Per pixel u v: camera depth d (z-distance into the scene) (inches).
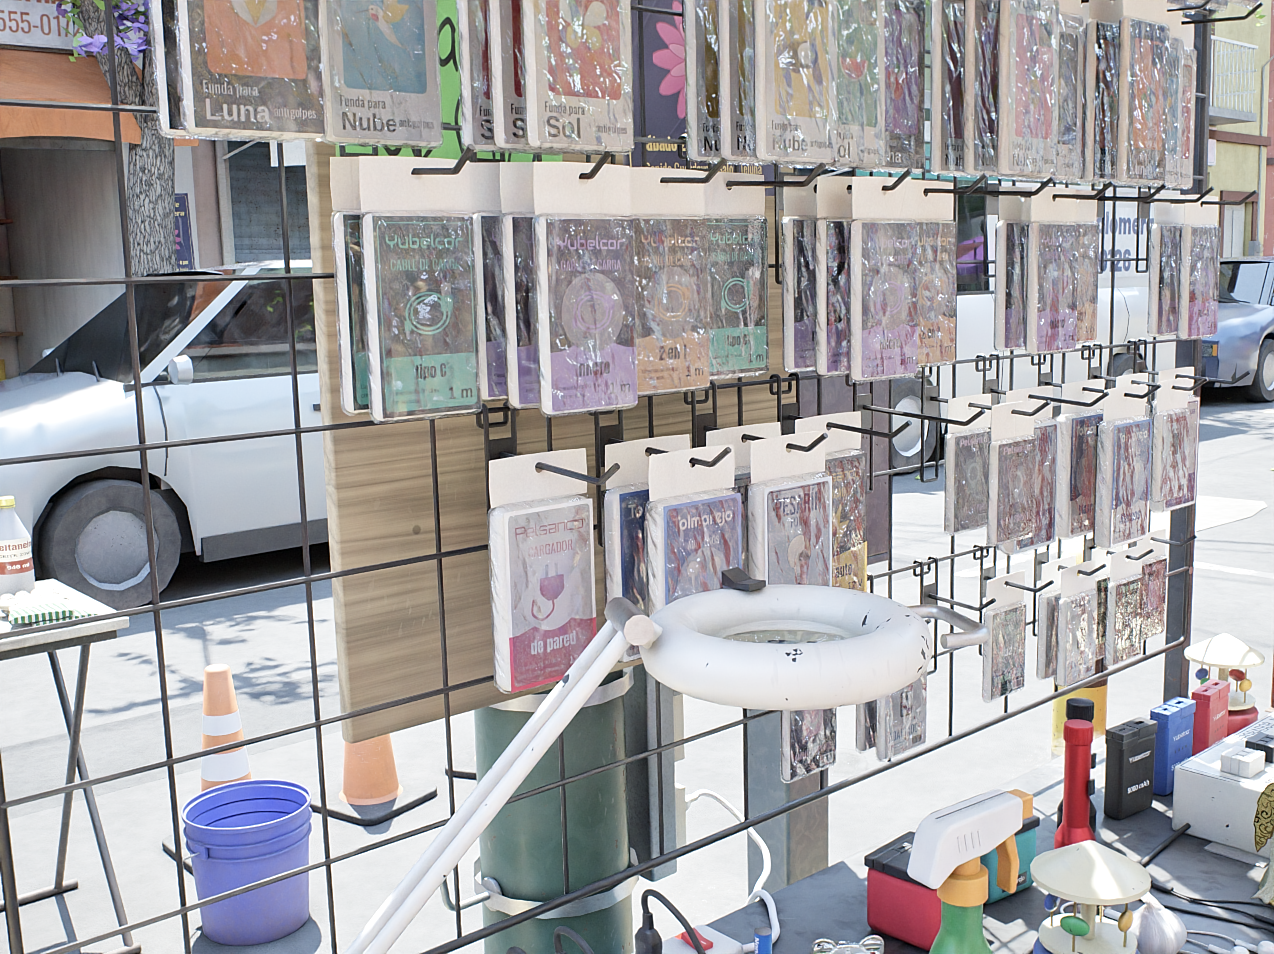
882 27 41.84
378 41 31.78
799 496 39.67
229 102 28.05
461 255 32.25
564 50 32.00
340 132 31.37
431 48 32.77
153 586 31.31
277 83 28.72
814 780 78.34
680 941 41.81
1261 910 45.38
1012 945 43.65
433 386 32.11
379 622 40.03
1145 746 53.63
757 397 50.02
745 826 45.87
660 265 36.57
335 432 38.43
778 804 77.42
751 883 80.05
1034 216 48.92
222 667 122.31
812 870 79.06
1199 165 63.22
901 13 44.57
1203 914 45.11
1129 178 50.10
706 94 39.02
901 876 43.56
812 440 40.44
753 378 49.77
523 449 42.99
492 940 49.11
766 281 41.45
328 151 37.41
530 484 35.82
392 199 31.13
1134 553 58.34
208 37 27.60
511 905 47.56
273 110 28.73
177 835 32.28
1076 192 53.25
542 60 31.60
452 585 41.67
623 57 33.23
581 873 47.61
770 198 49.44
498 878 48.26
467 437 41.50
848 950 42.87
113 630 100.97
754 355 41.43
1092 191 54.04
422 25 32.53
